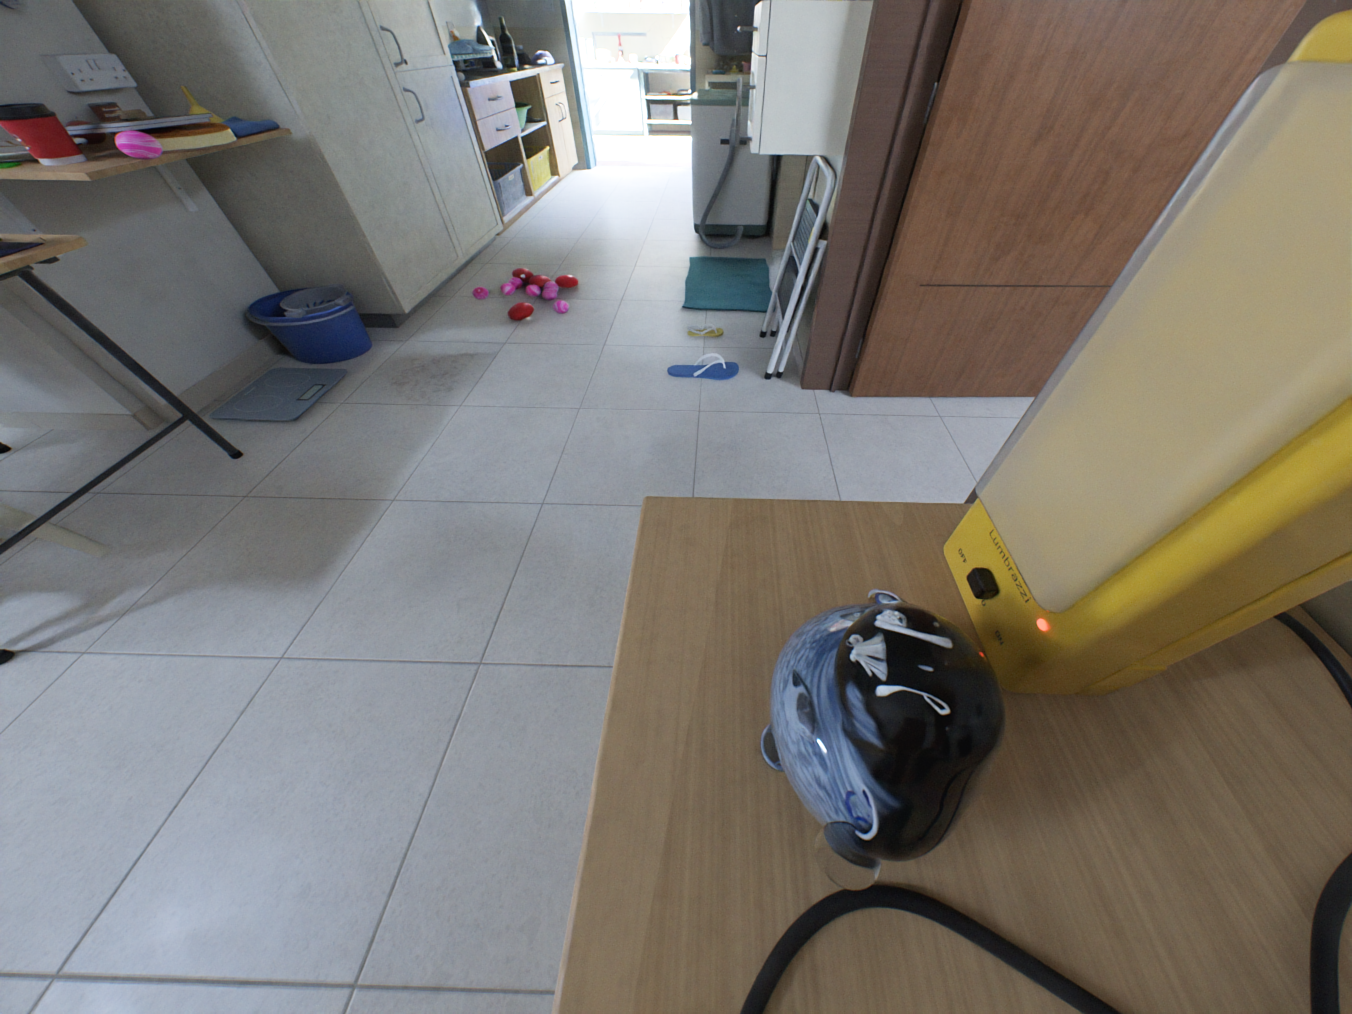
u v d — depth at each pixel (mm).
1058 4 901
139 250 1372
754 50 1190
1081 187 1140
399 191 1873
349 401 1583
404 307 1909
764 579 246
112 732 837
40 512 1210
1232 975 144
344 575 1081
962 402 1618
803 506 285
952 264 1278
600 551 1139
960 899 156
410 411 1545
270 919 664
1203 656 218
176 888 687
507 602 1035
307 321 1611
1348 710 201
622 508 1242
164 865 706
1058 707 201
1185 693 206
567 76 3735
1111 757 187
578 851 723
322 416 1520
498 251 2662
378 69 1742
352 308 1687
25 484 1283
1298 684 209
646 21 5212
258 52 1318
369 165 1710
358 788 780
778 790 178
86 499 1245
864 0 1055
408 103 1900
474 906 676
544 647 961
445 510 1230
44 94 1172
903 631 141
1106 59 962
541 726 852
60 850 717
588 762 811
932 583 246
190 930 655
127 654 941
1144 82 991
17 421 1437
